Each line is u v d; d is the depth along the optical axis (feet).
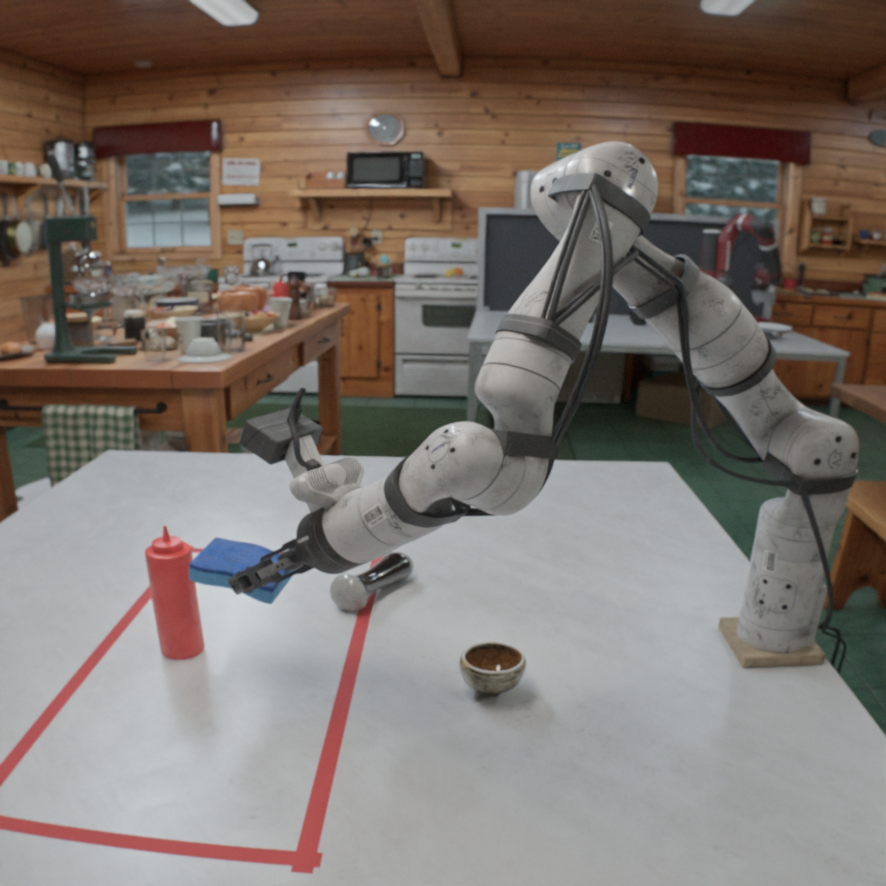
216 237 19.030
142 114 18.177
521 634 3.252
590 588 3.685
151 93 17.999
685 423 15.646
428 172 18.301
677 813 2.146
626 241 2.199
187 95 17.979
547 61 17.217
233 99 17.965
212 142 18.028
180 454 5.753
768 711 2.652
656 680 2.888
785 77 16.897
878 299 16.773
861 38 12.925
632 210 2.181
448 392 17.667
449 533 4.352
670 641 3.181
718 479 12.226
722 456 13.497
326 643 3.151
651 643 3.168
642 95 17.377
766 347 2.576
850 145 17.338
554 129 17.784
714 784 2.270
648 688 2.834
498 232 15.844
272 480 5.203
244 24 13.267
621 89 17.367
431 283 17.226
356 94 17.789
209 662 2.966
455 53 14.890
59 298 6.595
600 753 2.453
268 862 1.938
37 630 3.119
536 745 2.502
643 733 2.556
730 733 2.534
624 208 2.166
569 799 2.229
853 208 17.826
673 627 3.299
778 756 2.390
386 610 3.450
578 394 2.014
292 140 18.227
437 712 2.690
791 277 18.500
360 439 14.211
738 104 17.263
